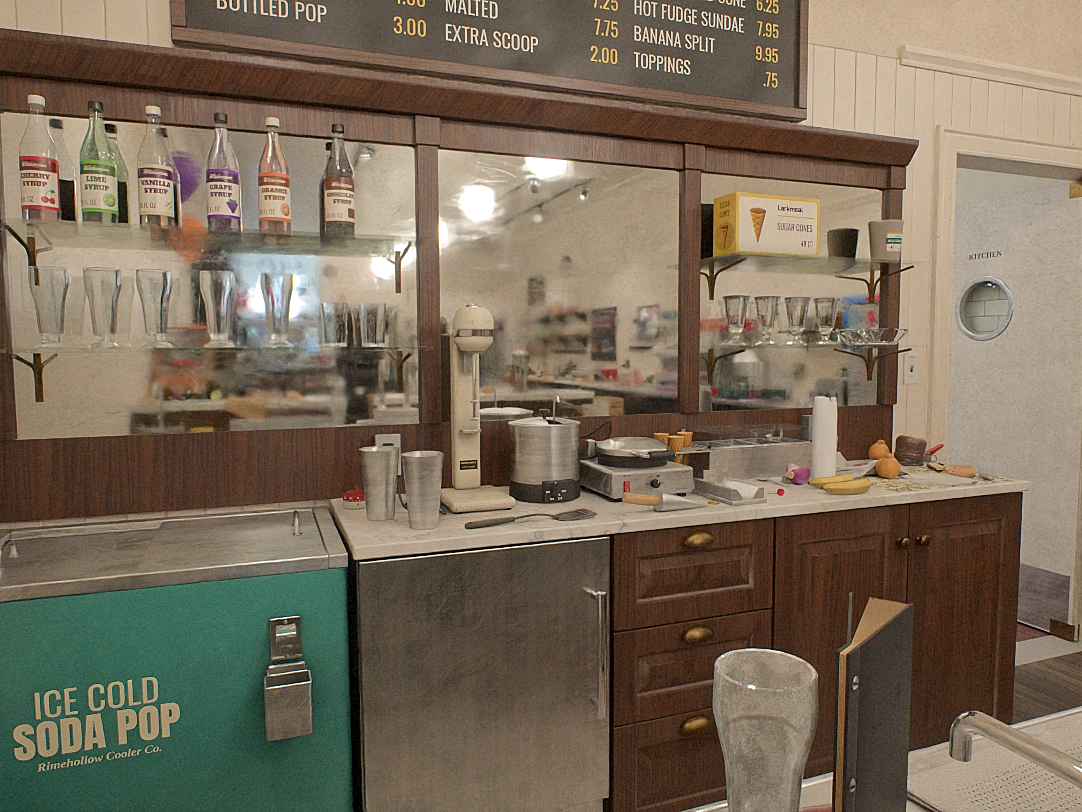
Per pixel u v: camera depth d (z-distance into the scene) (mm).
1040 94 2953
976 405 3746
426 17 2065
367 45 2015
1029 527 3506
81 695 1415
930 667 2207
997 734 389
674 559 1871
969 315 3858
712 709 1935
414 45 2059
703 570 1898
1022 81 2898
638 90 2292
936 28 2742
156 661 1458
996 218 3612
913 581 2155
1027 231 3469
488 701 1701
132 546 1713
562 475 2003
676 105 2367
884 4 2650
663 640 1869
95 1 1807
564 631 1757
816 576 2028
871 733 587
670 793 1913
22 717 1382
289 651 1540
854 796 566
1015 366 3547
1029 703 2776
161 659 1461
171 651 1466
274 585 1527
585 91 2234
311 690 1491
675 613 1876
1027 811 682
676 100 2340
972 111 2831
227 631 1501
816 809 700
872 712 586
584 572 1766
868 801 590
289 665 1530
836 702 553
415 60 2049
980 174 3773
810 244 2413
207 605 1484
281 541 1683
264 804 1548
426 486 1695
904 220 2748
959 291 3816
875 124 2672
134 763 1455
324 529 1784
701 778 1939
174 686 1472
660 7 2314
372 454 1776
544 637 1740
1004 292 3672
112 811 1447
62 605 1394
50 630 1390
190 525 1840
